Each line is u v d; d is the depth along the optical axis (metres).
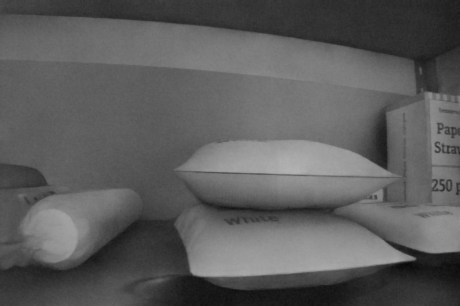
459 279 0.201
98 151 0.532
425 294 0.175
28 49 0.519
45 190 0.310
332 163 0.168
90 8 0.497
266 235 0.166
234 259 0.148
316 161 0.168
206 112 0.573
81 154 0.525
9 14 0.516
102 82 0.541
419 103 0.466
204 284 0.201
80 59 0.536
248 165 0.160
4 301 0.144
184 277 0.215
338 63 0.634
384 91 0.651
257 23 0.550
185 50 0.574
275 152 0.175
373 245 0.172
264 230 0.170
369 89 0.643
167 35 0.570
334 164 0.167
